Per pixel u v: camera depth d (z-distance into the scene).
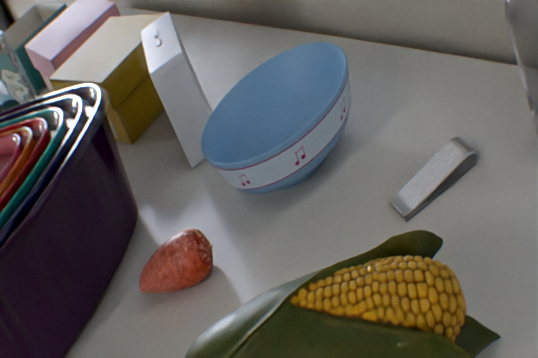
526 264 0.392
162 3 1.016
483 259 0.409
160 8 1.030
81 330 0.546
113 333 0.531
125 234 0.591
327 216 0.503
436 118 0.518
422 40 0.632
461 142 0.475
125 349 0.512
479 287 0.397
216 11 0.903
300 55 0.587
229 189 0.586
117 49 0.738
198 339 0.376
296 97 0.595
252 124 0.595
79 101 0.593
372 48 0.627
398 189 0.486
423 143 0.506
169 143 0.689
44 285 0.516
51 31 0.907
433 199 0.462
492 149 0.467
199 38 0.827
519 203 0.424
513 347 0.361
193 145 0.627
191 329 0.492
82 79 0.729
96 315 0.557
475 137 0.483
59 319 0.527
